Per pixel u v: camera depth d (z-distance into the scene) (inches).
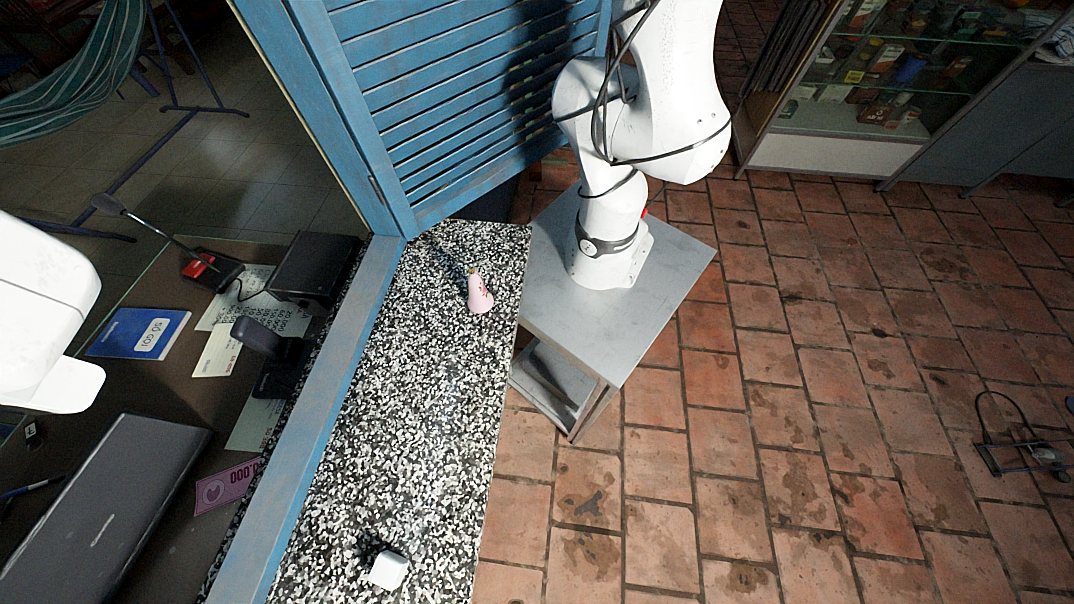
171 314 33.52
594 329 26.60
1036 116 65.21
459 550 18.11
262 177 88.70
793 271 72.11
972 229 77.57
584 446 55.33
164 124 101.27
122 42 78.54
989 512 49.94
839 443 55.06
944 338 64.16
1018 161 73.09
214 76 114.83
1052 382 59.59
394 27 17.08
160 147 92.37
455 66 20.91
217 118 102.38
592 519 50.29
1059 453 51.00
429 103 21.44
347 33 16.30
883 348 63.20
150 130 99.87
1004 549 47.65
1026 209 80.64
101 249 77.14
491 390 22.41
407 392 22.40
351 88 17.43
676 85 14.40
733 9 136.77
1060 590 45.28
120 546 22.30
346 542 18.32
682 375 61.15
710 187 85.08
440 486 19.64
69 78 77.59
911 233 77.10
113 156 94.01
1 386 2.97
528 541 48.99
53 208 84.04
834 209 81.01
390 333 24.55
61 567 18.71
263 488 18.63
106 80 73.64
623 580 46.72
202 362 31.43
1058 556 47.10
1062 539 48.15
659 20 12.84
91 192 86.77
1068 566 46.50
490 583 46.65
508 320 24.98
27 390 4.23
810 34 60.53
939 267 72.30
